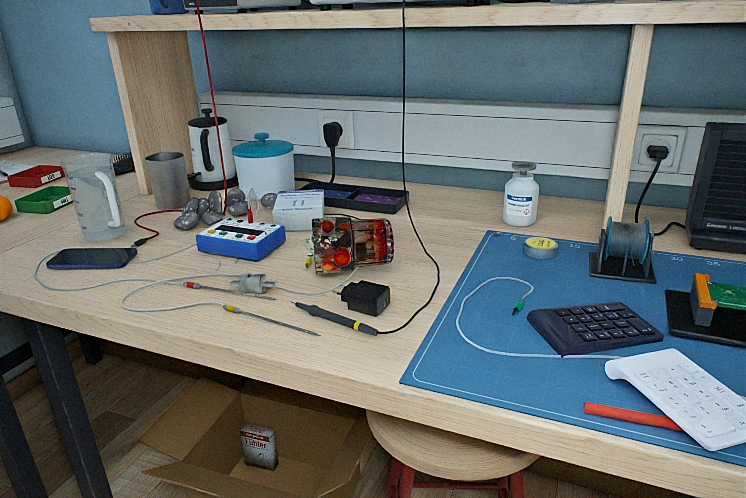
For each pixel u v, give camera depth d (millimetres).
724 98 962
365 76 1206
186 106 1306
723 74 949
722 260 846
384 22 844
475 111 1086
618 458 521
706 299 650
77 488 1446
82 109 1582
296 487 1418
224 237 911
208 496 1266
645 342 652
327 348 671
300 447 1474
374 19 848
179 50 1260
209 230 932
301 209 1001
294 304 771
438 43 1117
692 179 982
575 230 977
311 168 1355
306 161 1352
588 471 1370
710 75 957
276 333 705
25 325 958
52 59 1552
